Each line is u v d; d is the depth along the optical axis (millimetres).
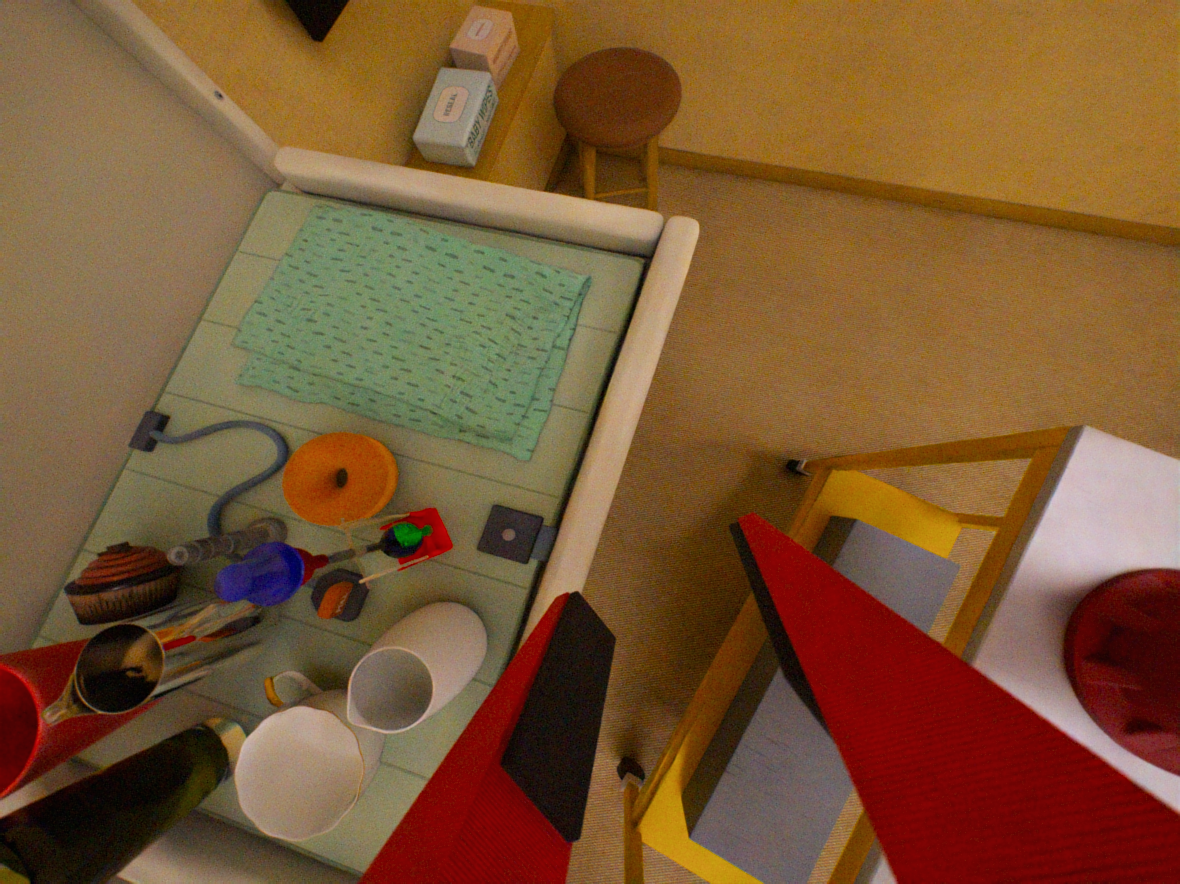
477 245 377
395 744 327
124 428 427
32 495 376
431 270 396
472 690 330
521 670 55
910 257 1215
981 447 527
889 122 1032
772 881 702
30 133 312
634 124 906
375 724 251
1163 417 1083
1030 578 395
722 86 1050
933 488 1095
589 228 373
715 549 1109
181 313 444
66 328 363
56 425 377
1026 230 1203
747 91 1046
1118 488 403
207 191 432
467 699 329
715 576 1096
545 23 722
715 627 1074
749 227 1271
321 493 333
